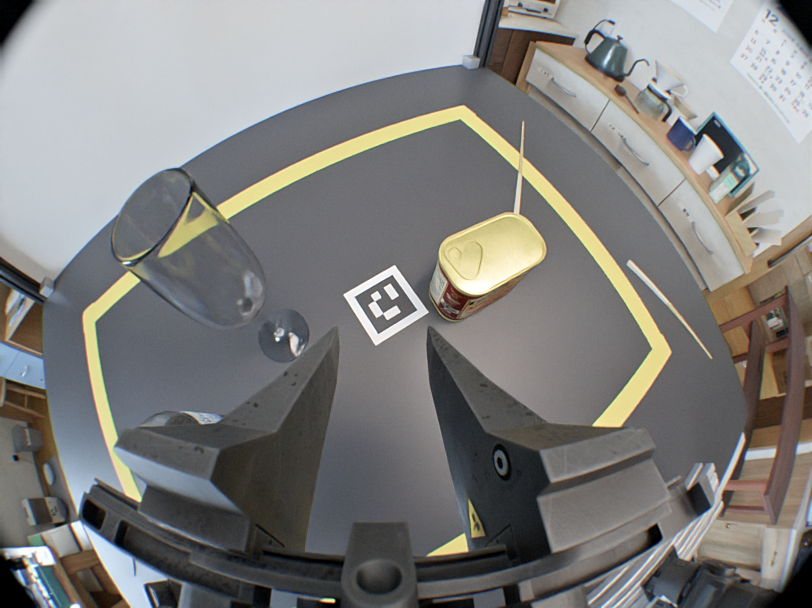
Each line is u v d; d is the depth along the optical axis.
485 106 0.458
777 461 0.215
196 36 0.212
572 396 0.286
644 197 0.732
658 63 0.424
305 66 0.371
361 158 0.386
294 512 0.063
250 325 0.295
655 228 0.391
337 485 0.245
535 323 0.314
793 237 0.323
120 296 0.292
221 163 0.380
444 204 0.363
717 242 0.514
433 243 0.342
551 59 0.714
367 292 0.316
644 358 0.305
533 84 0.859
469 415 0.069
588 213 0.381
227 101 0.343
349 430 0.265
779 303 0.485
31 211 0.171
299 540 0.063
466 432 0.072
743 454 0.451
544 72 0.779
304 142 0.396
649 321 0.324
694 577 0.098
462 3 0.364
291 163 0.379
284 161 0.381
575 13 0.683
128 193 0.333
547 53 0.700
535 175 0.398
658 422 0.274
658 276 0.354
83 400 0.230
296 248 0.330
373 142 0.400
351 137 0.403
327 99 0.443
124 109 0.220
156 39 0.172
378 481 0.249
